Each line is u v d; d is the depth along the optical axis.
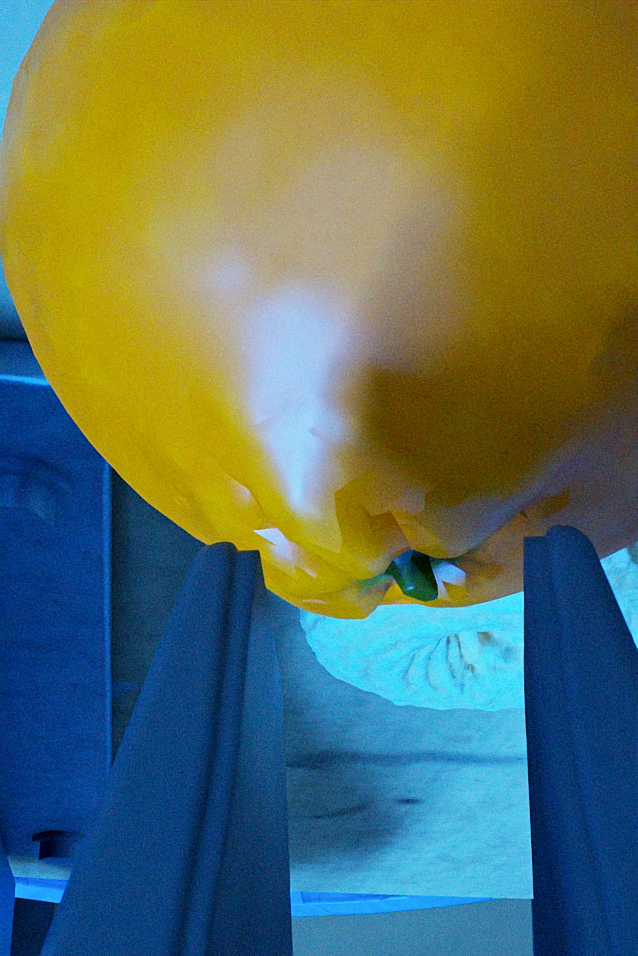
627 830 0.056
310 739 0.306
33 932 1.339
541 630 0.065
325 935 0.950
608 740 0.060
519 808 0.357
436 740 0.306
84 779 0.314
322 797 0.348
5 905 0.370
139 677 0.272
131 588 0.234
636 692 0.061
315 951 0.944
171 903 0.055
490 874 0.428
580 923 0.054
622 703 0.061
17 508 0.180
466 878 0.433
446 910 0.972
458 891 0.450
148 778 0.060
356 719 0.294
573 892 0.055
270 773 0.072
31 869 0.429
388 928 0.959
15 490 0.181
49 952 0.054
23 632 0.235
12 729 0.282
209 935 0.055
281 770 0.076
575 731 0.060
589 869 0.055
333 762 0.322
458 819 0.367
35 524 0.184
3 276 0.157
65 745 0.291
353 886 0.444
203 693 0.064
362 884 0.441
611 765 0.059
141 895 0.056
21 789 0.323
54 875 0.436
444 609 0.210
